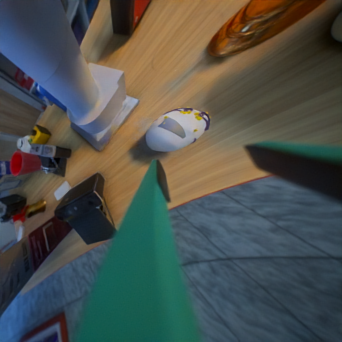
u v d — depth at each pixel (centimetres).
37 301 159.3
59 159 33.0
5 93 159.2
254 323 68.4
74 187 26.5
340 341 61.0
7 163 40.0
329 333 61.6
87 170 29.0
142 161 21.2
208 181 16.3
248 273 68.2
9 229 116.8
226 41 16.7
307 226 62.1
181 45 20.1
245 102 15.7
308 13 15.0
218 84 17.0
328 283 61.0
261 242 66.4
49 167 30.5
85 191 18.1
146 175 5.5
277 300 65.4
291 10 14.6
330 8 14.7
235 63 16.7
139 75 23.4
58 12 9.2
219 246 72.1
